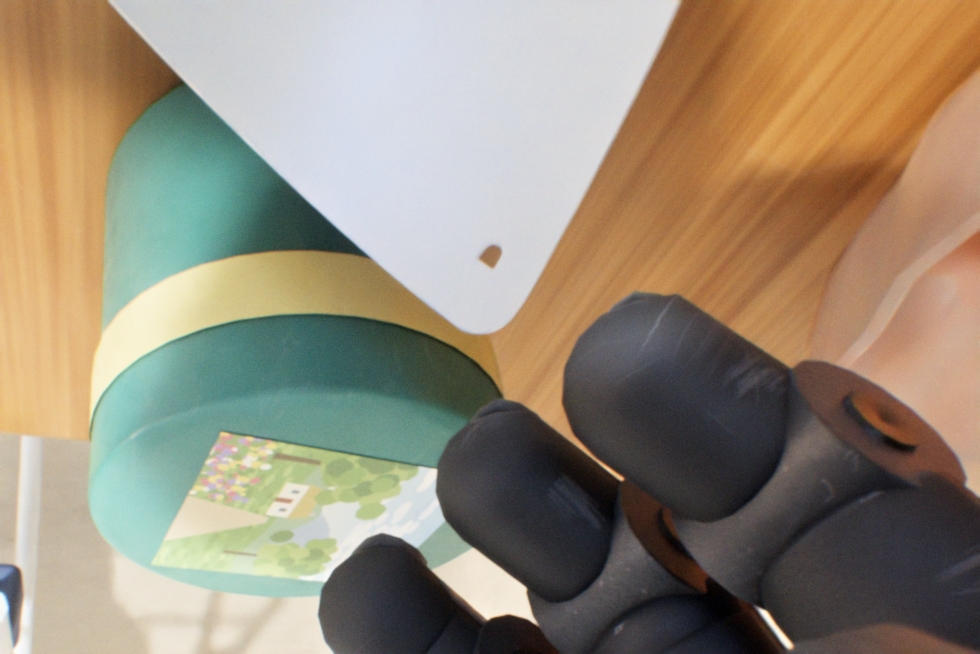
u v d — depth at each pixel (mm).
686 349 70
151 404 154
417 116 126
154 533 182
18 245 221
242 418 150
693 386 70
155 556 192
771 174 229
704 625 84
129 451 157
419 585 95
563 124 124
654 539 86
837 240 253
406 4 124
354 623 93
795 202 238
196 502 172
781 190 234
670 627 83
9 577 317
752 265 257
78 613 1078
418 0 124
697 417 70
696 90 205
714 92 206
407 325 161
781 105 211
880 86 211
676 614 84
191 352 155
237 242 164
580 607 90
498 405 95
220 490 169
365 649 94
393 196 127
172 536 184
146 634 1092
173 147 180
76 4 173
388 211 127
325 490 174
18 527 707
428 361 160
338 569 97
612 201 229
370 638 93
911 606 63
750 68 202
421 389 156
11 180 205
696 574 86
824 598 67
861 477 67
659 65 198
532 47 124
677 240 245
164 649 1091
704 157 221
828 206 241
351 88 126
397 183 127
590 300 262
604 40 122
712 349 71
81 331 250
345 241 166
